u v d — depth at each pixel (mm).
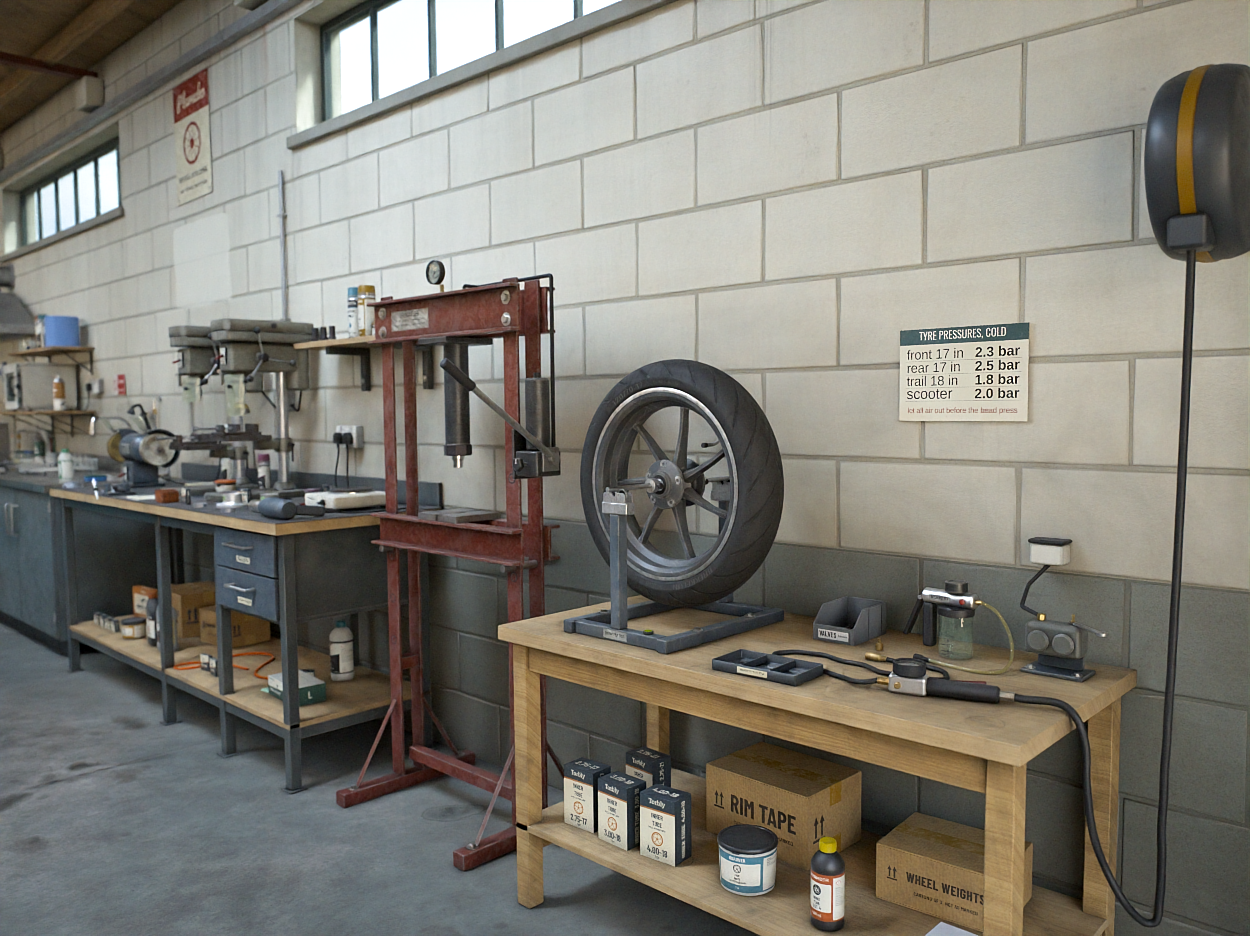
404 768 3221
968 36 2129
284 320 4249
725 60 2584
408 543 3100
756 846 2072
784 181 2478
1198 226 1544
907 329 2268
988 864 1605
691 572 2276
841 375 2396
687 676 1997
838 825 2255
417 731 3286
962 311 2174
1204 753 1887
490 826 2933
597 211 2940
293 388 4040
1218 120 1507
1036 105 2038
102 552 5042
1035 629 1925
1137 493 1945
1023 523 2106
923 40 2204
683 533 2347
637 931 2335
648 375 2331
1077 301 2004
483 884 2573
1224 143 1503
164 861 2714
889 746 1731
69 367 6129
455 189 3419
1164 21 1864
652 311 2811
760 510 2146
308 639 4315
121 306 5637
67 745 3668
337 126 3864
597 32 2901
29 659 4956
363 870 2656
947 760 1656
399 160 3636
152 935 2328
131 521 5141
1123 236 1936
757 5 2503
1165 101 1573
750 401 2199
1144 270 1914
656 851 2233
